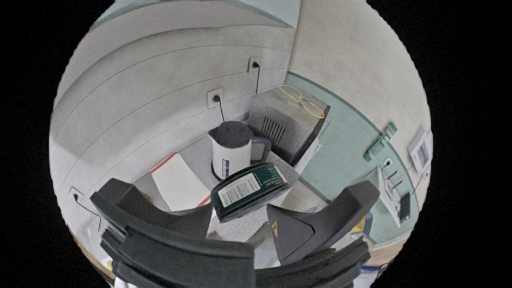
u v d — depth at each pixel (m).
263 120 0.576
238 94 0.631
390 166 0.408
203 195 0.423
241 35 0.369
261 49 0.503
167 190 0.412
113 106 0.202
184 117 0.469
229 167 0.381
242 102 0.704
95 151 0.189
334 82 0.612
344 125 0.716
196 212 0.078
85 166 0.151
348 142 0.743
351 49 0.347
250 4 0.077
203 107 0.515
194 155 0.543
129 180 0.379
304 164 0.635
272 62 0.640
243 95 0.667
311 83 0.762
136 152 0.361
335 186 1.030
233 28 0.320
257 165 0.102
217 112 0.604
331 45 0.446
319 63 0.612
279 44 0.555
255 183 0.090
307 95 0.662
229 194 0.090
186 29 0.222
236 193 0.088
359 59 0.346
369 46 0.206
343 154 0.826
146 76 0.245
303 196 1.306
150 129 0.369
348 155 0.785
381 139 0.425
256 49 0.483
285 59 0.711
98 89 0.126
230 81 0.527
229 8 0.091
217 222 0.363
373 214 0.608
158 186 0.414
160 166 0.474
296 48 0.659
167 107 0.378
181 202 0.391
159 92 0.317
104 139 0.215
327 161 1.003
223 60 0.416
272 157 0.573
